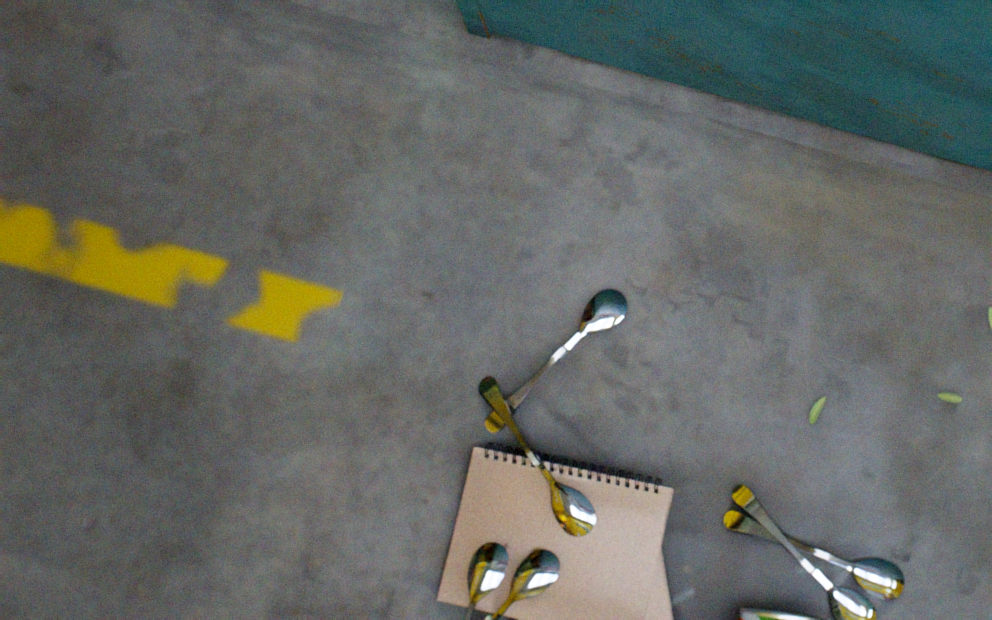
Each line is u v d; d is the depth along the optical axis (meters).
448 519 1.611
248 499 1.610
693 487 1.623
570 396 1.640
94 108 1.691
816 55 1.462
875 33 1.361
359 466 1.619
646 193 1.687
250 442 1.622
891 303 1.669
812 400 1.645
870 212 1.689
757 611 1.534
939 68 1.403
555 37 1.641
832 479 1.629
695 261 1.673
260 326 1.646
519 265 1.667
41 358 1.635
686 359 1.651
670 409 1.639
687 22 1.474
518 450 1.618
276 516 1.607
